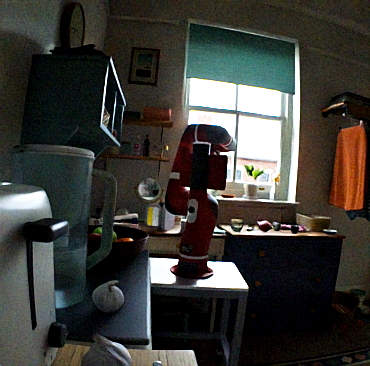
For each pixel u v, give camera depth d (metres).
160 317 2.039
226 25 2.146
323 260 1.808
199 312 2.155
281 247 1.758
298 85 2.246
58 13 0.993
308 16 2.221
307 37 2.224
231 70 2.180
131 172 2.066
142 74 2.035
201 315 2.102
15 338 0.155
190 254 1.240
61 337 0.217
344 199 2.039
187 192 1.380
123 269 0.615
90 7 1.443
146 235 0.697
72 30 1.128
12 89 0.749
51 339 0.211
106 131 1.013
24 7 0.710
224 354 1.281
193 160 1.272
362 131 1.828
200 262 1.244
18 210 0.174
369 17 2.127
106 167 2.040
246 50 2.191
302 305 1.801
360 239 2.366
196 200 1.256
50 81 0.859
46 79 0.857
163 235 1.638
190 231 1.251
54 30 0.993
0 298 0.142
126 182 2.064
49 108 0.863
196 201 1.256
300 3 2.148
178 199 1.380
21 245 0.173
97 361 0.226
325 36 2.250
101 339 0.243
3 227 0.152
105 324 0.365
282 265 1.766
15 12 0.666
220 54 2.163
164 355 0.299
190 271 1.231
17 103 0.798
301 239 1.778
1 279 0.145
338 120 2.288
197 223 1.250
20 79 0.790
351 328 1.856
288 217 2.249
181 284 1.127
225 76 2.175
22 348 0.163
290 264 1.773
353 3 1.988
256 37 2.200
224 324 1.471
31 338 0.179
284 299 1.779
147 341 0.340
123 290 0.496
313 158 2.263
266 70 2.221
